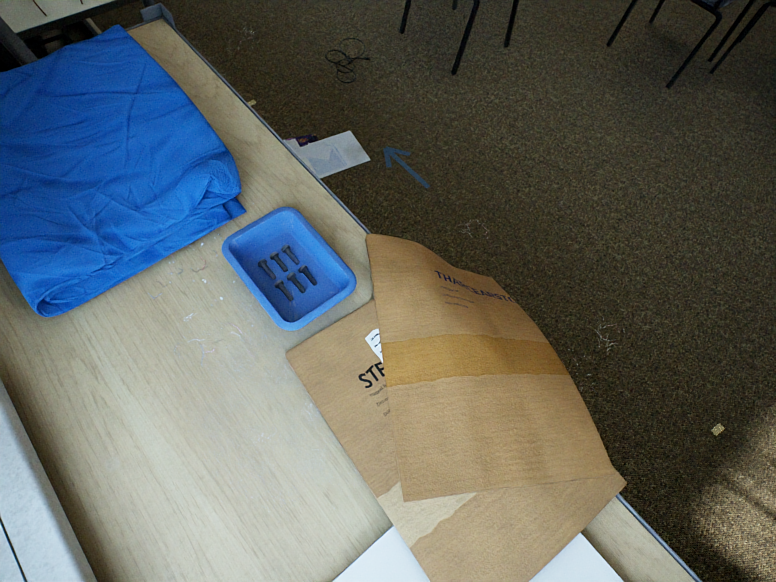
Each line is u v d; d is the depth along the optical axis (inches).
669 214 88.29
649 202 89.38
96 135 24.00
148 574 16.06
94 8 60.76
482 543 16.56
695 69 110.10
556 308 77.10
